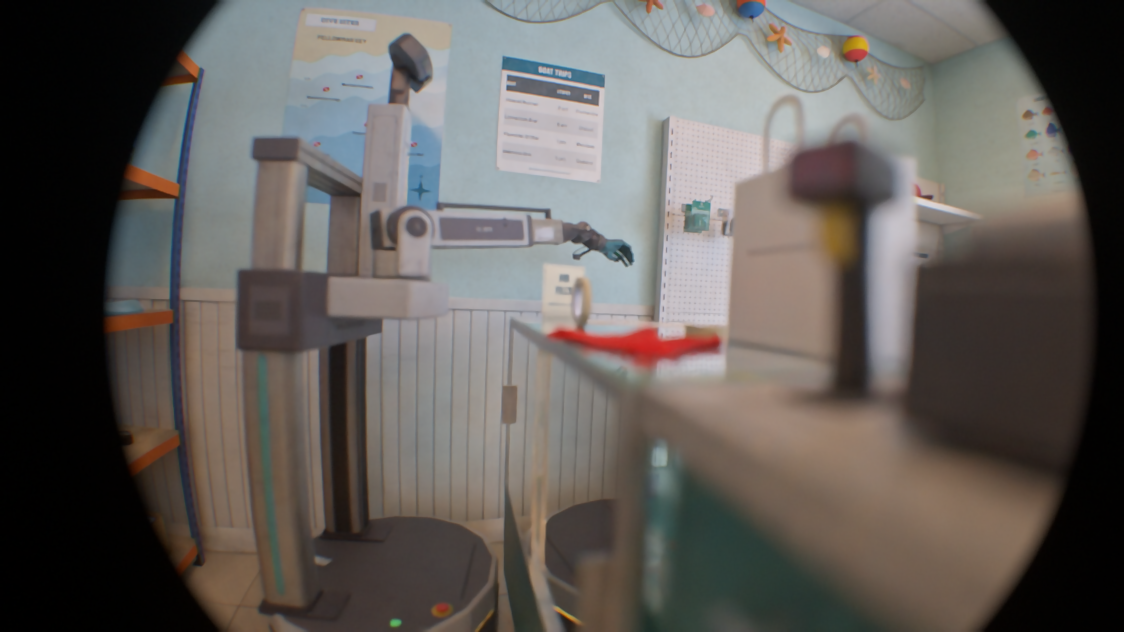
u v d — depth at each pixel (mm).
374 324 1217
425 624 899
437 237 1080
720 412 272
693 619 338
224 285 1351
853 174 265
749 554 277
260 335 813
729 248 1897
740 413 271
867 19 2056
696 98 1867
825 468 181
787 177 307
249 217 1365
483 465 1668
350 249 1183
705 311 1877
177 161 1267
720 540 310
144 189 1162
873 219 300
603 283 1779
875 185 270
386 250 999
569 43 1678
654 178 1825
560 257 1717
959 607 113
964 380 177
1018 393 153
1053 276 141
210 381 1348
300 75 1381
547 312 1243
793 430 237
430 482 1607
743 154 1895
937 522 129
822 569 217
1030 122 1823
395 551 1173
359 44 1436
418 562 1133
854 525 158
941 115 2344
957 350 181
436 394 1599
